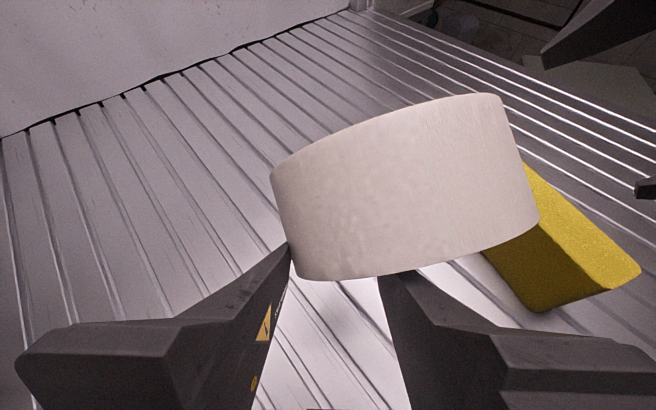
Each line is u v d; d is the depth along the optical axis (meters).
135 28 0.539
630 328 0.305
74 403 0.051
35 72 0.483
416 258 0.080
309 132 0.497
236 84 0.592
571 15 1.846
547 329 0.300
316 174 0.092
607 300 0.317
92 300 0.327
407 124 0.081
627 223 0.375
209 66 0.638
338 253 0.090
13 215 0.415
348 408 0.263
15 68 0.465
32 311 0.321
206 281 0.338
